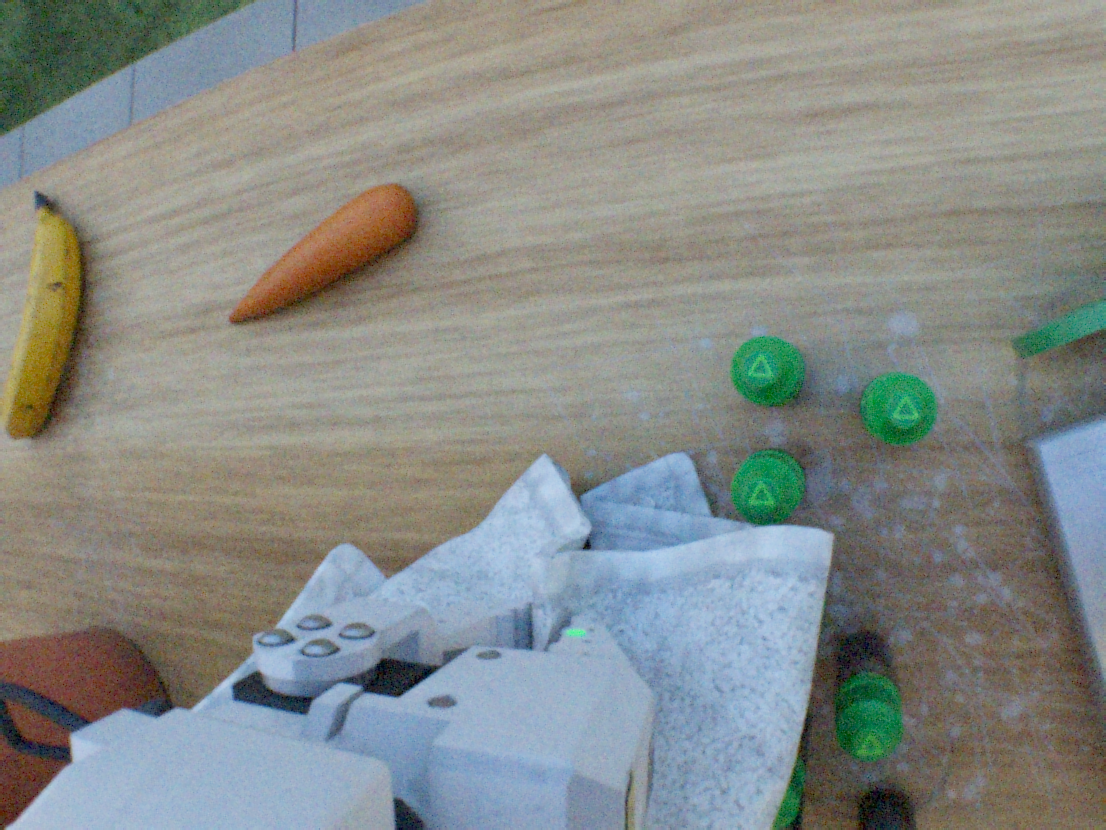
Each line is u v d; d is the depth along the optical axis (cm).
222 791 5.7
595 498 26.0
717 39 24.3
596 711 9.5
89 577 39.8
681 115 25.0
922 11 21.4
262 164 33.2
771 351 17.5
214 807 5.5
